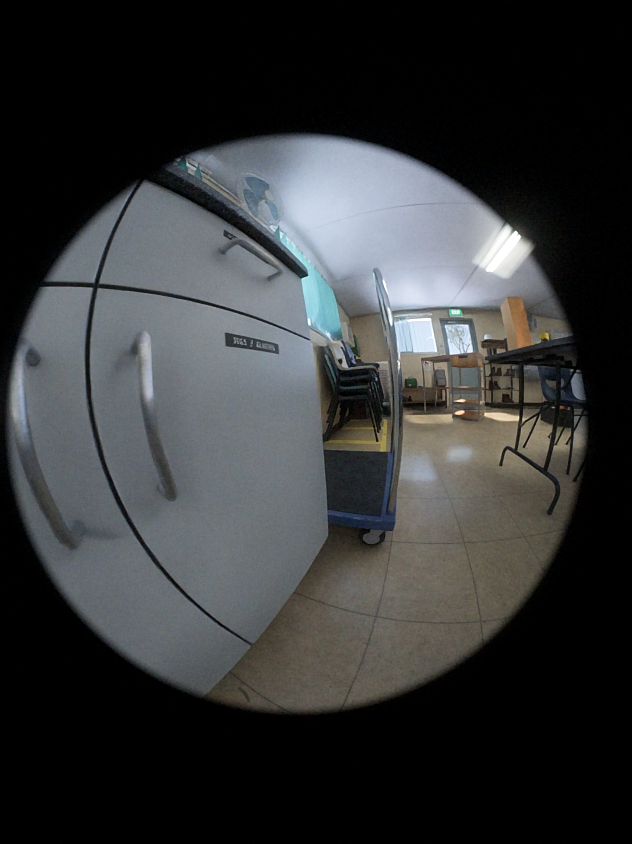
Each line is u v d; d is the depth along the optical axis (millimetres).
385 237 1026
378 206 631
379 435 1786
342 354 1987
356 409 2810
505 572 144
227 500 177
